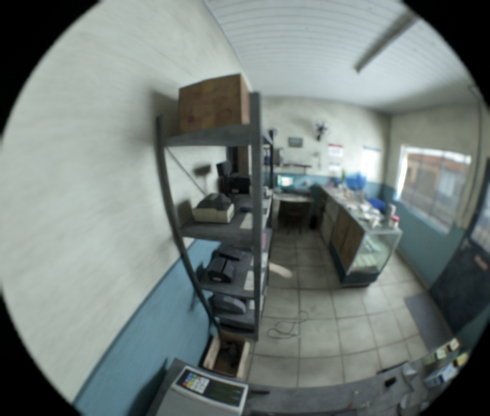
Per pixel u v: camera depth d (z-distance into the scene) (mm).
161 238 520
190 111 423
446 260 723
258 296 681
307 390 282
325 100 2104
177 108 494
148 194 440
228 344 1036
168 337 473
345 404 166
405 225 1765
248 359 901
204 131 393
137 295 365
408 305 935
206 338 859
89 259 213
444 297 577
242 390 296
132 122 304
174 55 337
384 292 1279
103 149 235
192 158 696
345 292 1475
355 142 2324
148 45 202
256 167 412
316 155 2675
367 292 1376
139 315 351
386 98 1237
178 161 572
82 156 178
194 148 698
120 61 156
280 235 2864
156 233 491
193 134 403
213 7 300
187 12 219
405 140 1540
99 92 154
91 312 179
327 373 661
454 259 584
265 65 1229
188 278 711
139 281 387
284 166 2932
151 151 420
